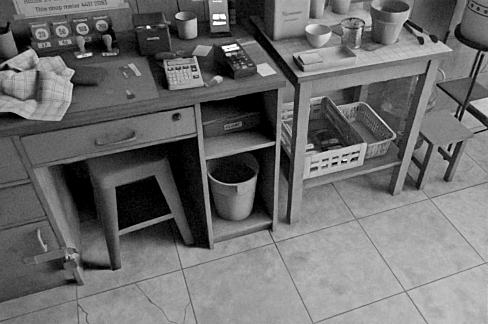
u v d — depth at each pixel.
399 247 1.917
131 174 1.574
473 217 2.063
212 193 1.847
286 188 2.166
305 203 2.094
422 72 1.707
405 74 1.680
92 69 1.418
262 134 1.655
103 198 1.581
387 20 1.565
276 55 1.615
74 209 1.905
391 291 1.752
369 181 2.223
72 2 1.552
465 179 2.257
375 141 2.099
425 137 2.015
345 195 2.143
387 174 2.266
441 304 1.716
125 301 1.681
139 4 1.642
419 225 2.015
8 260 1.511
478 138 2.520
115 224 1.663
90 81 1.369
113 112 1.291
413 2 2.086
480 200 2.148
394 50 1.628
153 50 1.526
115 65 1.478
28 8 1.514
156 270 1.789
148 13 1.573
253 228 1.928
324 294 1.731
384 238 1.951
